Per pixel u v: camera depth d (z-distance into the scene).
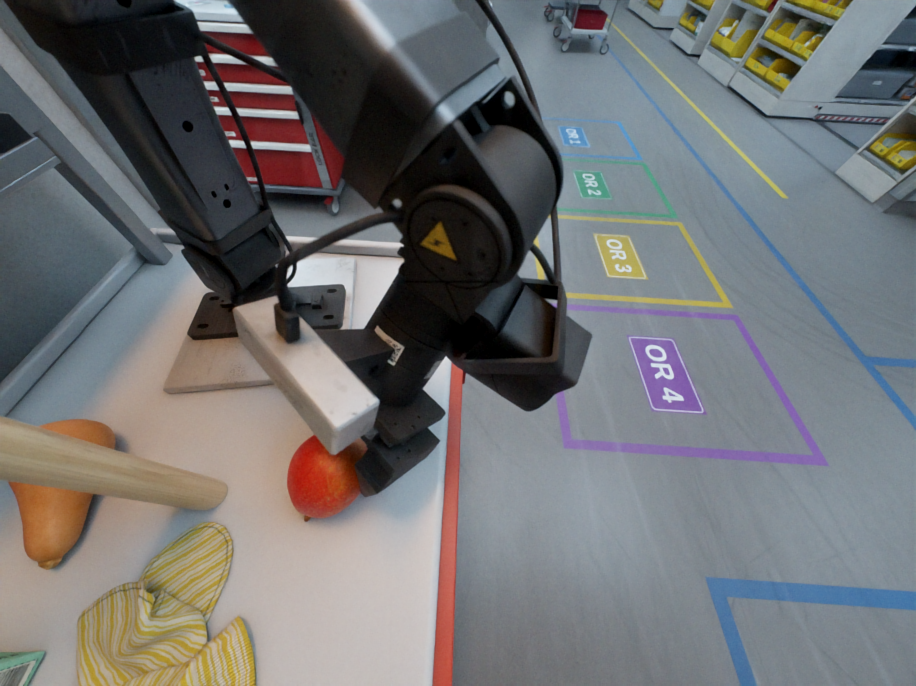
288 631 0.251
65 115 0.421
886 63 3.293
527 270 1.877
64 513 0.267
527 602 0.998
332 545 0.284
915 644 0.968
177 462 0.320
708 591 1.028
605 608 0.996
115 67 0.162
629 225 2.165
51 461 0.167
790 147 2.941
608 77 3.933
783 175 2.631
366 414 0.141
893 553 1.104
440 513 0.304
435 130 0.100
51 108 0.406
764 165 2.722
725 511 1.164
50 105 0.405
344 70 0.099
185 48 0.180
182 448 0.328
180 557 0.272
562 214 2.217
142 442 0.331
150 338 0.405
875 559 1.092
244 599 0.261
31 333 0.401
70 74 0.170
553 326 0.190
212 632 0.249
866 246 2.108
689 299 1.779
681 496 1.189
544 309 0.193
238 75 1.513
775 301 1.790
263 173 1.917
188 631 0.238
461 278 0.138
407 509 0.302
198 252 0.282
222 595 0.262
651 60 4.402
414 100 0.095
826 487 1.223
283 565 0.275
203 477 0.280
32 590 0.260
